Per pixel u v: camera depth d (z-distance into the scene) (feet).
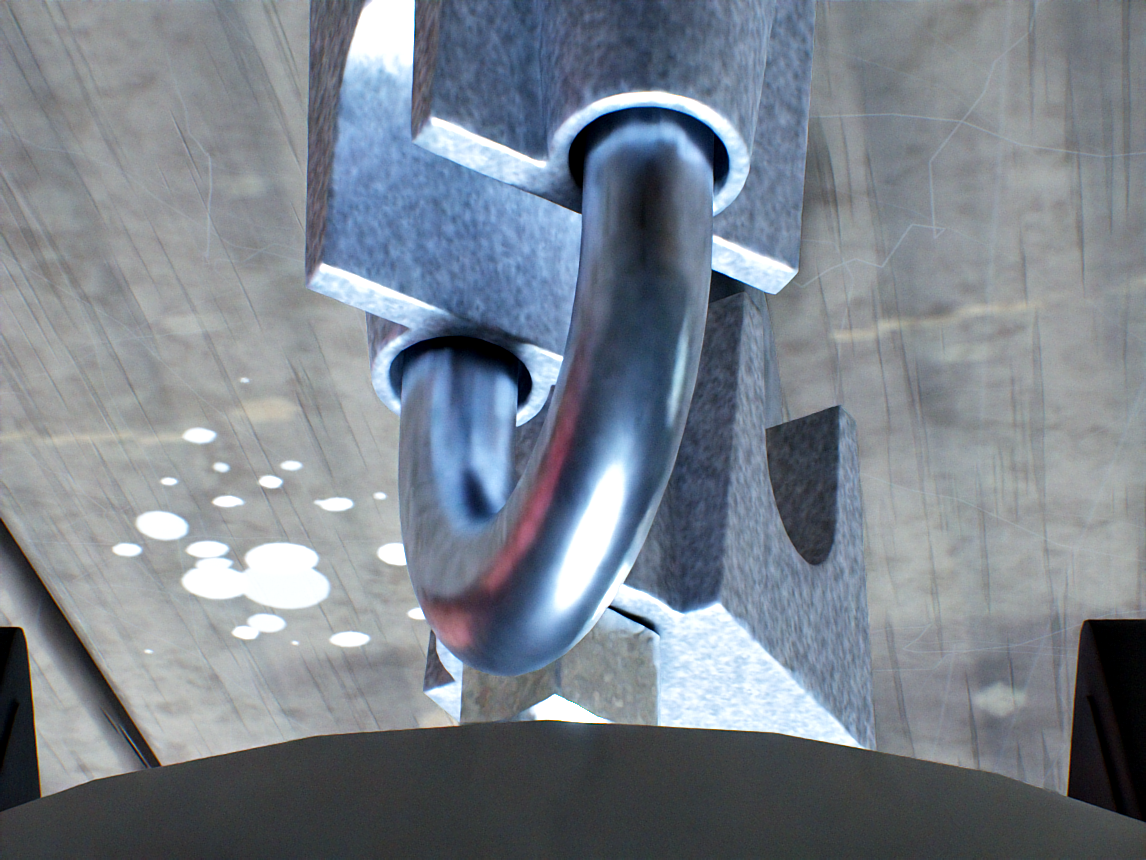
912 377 0.759
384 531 0.839
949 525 0.823
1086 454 0.787
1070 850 0.200
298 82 0.666
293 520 0.836
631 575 0.571
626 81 0.470
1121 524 0.818
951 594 0.856
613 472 0.466
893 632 0.878
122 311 0.749
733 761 0.205
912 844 0.196
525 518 0.475
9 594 0.887
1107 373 0.754
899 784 0.206
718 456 0.592
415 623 0.886
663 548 0.582
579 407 0.466
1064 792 0.967
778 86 0.515
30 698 0.318
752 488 0.596
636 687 0.572
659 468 0.469
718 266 0.508
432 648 0.616
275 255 0.725
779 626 0.596
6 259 0.731
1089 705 0.307
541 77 0.487
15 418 0.795
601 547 0.470
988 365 0.753
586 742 0.207
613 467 0.465
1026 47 0.645
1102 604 0.857
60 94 0.674
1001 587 0.851
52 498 0.831
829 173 0.687
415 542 0.517
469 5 0.485
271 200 0.705
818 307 0.734
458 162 0.486
